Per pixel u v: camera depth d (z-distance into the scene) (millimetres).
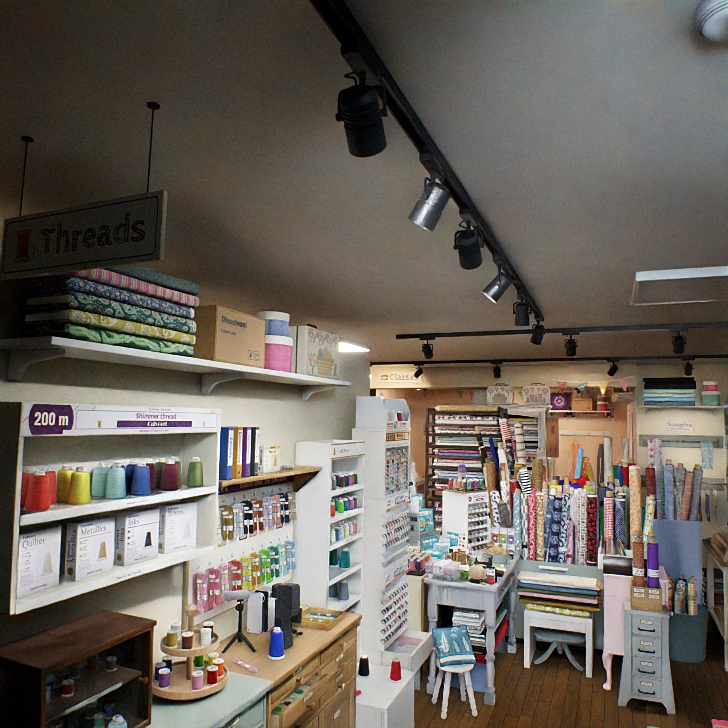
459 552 4293
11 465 1491
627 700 3684
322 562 3038
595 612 4543
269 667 2252
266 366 2574
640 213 1857
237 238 2208
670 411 6698
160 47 1050
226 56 1078
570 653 4327
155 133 1382
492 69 1105
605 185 1643
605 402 10226
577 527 4723
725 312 3486
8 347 1578
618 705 3701
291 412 3138
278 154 1490
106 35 1015
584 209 1836
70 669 1712
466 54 1061
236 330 2260
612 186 1649
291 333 2890
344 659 2739
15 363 1635
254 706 2006
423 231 2091
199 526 2257
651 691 3638
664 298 2951
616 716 3561
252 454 2513
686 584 4628
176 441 2286
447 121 1308
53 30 999
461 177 1614
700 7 902
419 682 3918
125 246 1233
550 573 4694
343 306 3536
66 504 1728
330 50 1057
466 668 3579
